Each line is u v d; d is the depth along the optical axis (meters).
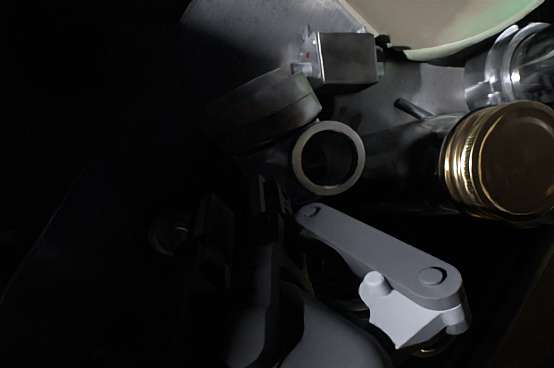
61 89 0.957
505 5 0.262
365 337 0.072
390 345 0.073
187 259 0.123
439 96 0.306
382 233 0.090
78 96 0.972
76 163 0.989
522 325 0.347
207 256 0.131
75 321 0.230
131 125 0.228
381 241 0.088
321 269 0.249
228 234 0.155
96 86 0.984
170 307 0.099
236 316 0.081
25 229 0.966
